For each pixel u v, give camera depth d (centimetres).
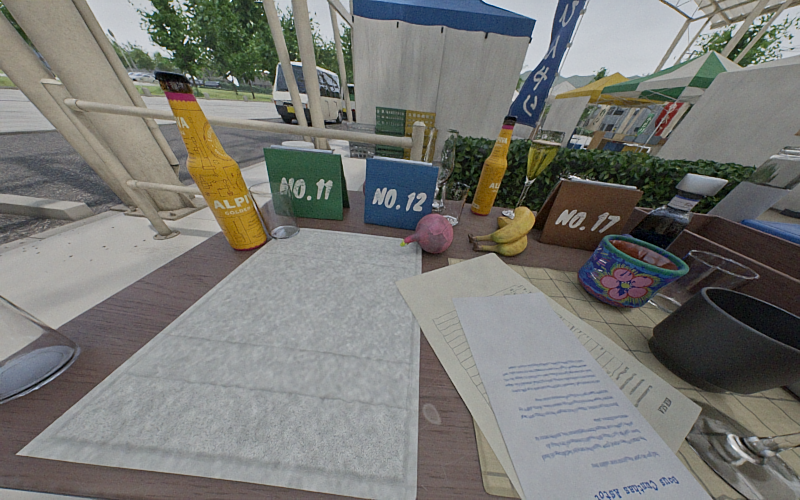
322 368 19.6
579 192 40.0
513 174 104.9
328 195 42.3
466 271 33.8
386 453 15.3
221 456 14.3
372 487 13.8
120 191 158.6
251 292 26.2
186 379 17.9
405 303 27.1
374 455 15.1
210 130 25.0
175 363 18.8
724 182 27.4
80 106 97.0
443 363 21.2
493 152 46.3
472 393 19.1
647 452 16.7
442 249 34.8
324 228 41.3
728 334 18.4
